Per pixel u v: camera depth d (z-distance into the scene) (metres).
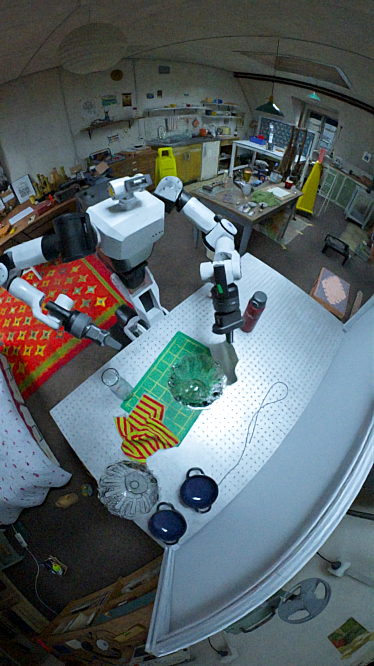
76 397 0.876
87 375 1.716
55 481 1.066
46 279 2.290
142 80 1.719
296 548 0.202
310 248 2.602
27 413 1.460
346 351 0.832
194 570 0.347
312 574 0.384
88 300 2.108
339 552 0.397
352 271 2.420
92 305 2.075
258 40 0.583
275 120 2.730
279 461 0.639
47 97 1.214
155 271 2.301
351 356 0.733
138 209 0.638
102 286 2.200
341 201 3.441
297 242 2.651
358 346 0.721
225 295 0.614
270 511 0.406
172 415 0.846
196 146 2.852
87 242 0.630
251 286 1.193
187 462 0.752
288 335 1.032
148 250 0.825
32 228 2.494
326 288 1.891
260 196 1.798
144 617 0.353
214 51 1.084
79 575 0.817
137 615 0.358
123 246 0.668
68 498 1.084
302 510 0.312
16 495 0.874
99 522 1.116
